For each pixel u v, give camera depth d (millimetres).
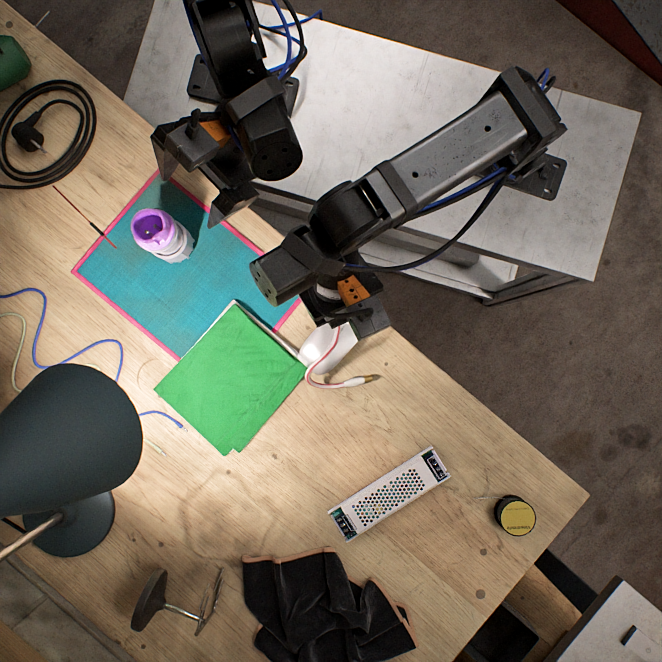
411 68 1113
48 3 1804
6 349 988
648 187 1775
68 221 994
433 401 981
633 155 1778
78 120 1000
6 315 990
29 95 1002
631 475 1748
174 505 978
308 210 1526
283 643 959
